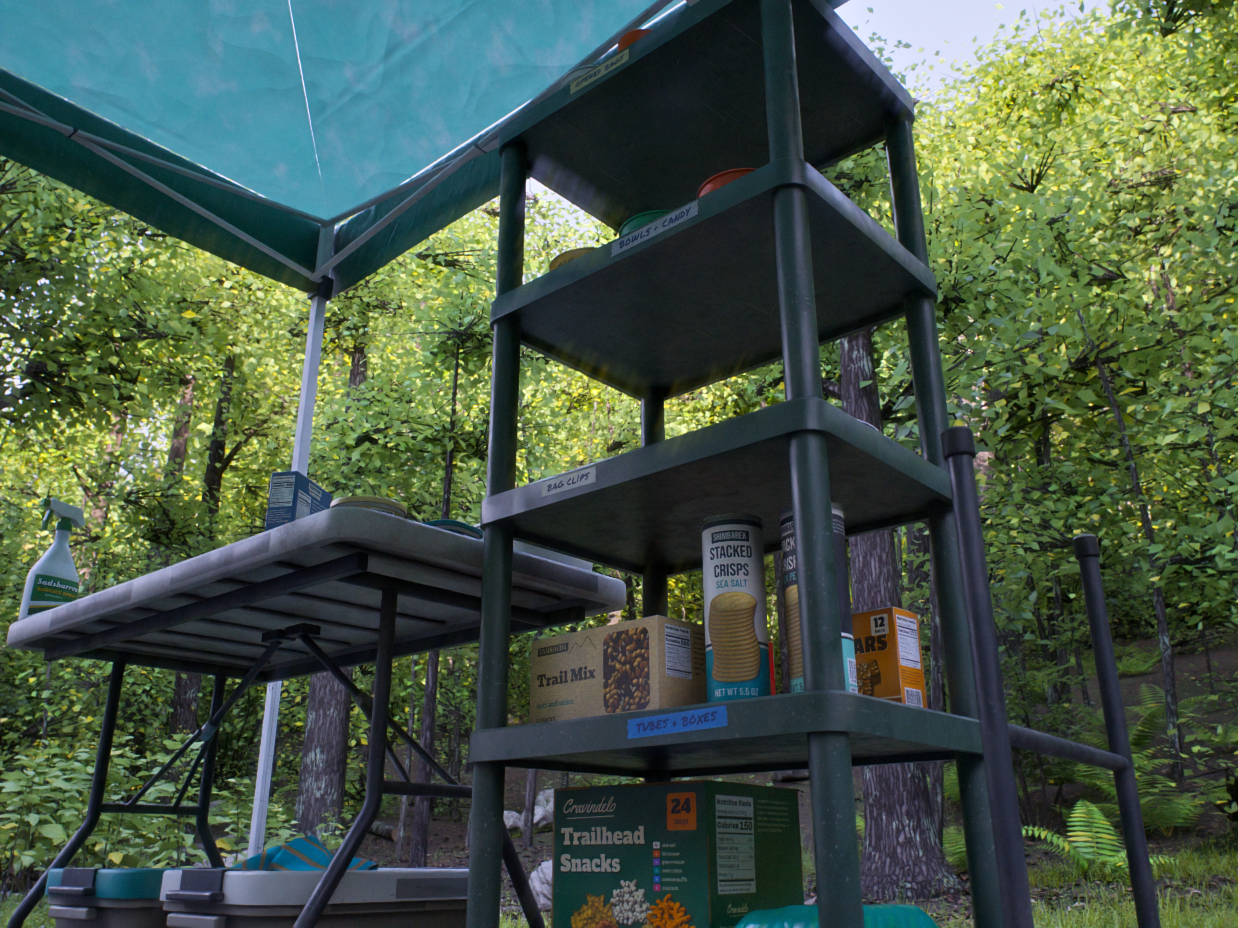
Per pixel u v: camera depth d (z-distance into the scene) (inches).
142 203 108.56
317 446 281.15
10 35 98.17
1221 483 288.65
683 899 47.38
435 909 64.00
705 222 52.19
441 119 109.58
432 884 64.00
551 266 62.32
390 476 285.70
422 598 65.03
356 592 72.32
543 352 65.52
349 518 56.16
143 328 516.37
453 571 66.78
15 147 99.63
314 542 56.94
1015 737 34.64
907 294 59.34
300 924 53.79
